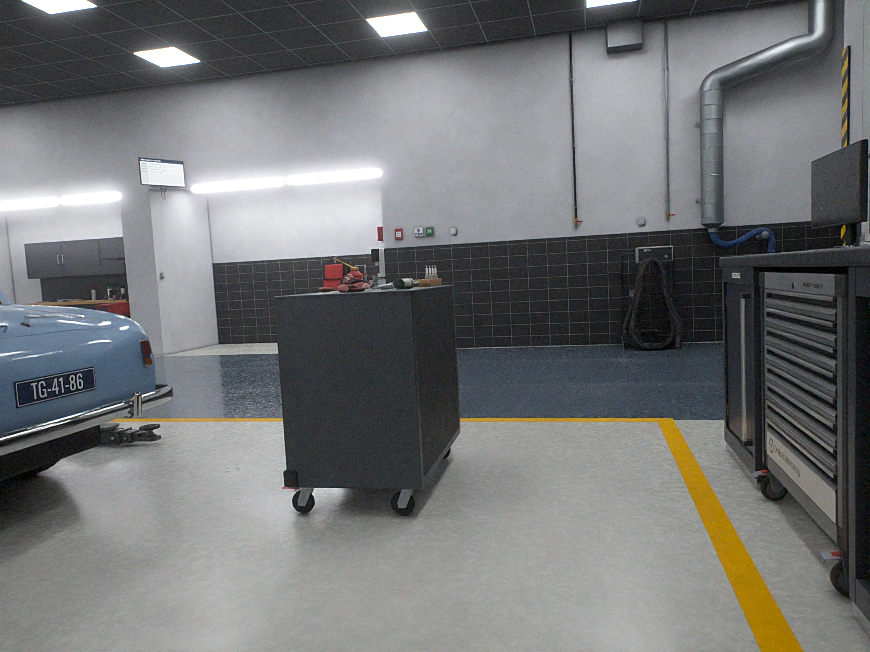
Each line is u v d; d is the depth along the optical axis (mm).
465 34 7932
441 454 3011
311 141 8958
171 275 10042
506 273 8518
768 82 7630
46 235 11949
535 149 8293
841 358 1830
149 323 9806
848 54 3392
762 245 7800
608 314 8276
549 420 4263
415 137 8627
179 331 10192
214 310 11153
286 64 8684
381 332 2586
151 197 9646
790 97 7594
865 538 1728
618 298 8230
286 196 10718
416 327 2618
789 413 2315
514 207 8422
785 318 2394
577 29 7969
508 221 8456
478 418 4429
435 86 8504
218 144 9274
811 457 2086
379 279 9296
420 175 8660
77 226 11784
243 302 11068
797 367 2229
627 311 7553
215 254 11110
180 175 9322
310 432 2688
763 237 7572
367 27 7555
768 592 1933
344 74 8763
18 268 12154
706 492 2789
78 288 11875
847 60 3399
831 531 1951
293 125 8994
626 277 8184
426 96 8542
